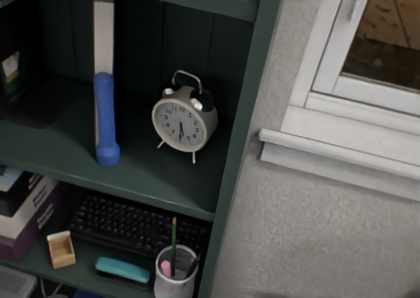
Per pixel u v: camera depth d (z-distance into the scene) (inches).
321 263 39.81
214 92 29.09
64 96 29.30
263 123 30.96
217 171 25.61
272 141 30.61
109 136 23.51
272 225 38.05
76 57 30.09
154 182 24.17
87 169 24.27
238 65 27.29
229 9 15.29
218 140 27.96
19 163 24.21
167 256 32.11
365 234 35.85
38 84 29.61
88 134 26.65
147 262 34.38
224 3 15.19
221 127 29.13
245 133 18.46
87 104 29.05
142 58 28.77
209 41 26.70
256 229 38.97
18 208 31.06
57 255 33.60
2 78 25.41
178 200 23.35
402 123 32.55
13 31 25.28
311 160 31.57
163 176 24.65
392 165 29.64
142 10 26.48
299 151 31.29
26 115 27.16
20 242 32.26
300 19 25.38
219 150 27.18
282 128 31.30
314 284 42.21
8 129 25.99
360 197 33.32
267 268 42.44
